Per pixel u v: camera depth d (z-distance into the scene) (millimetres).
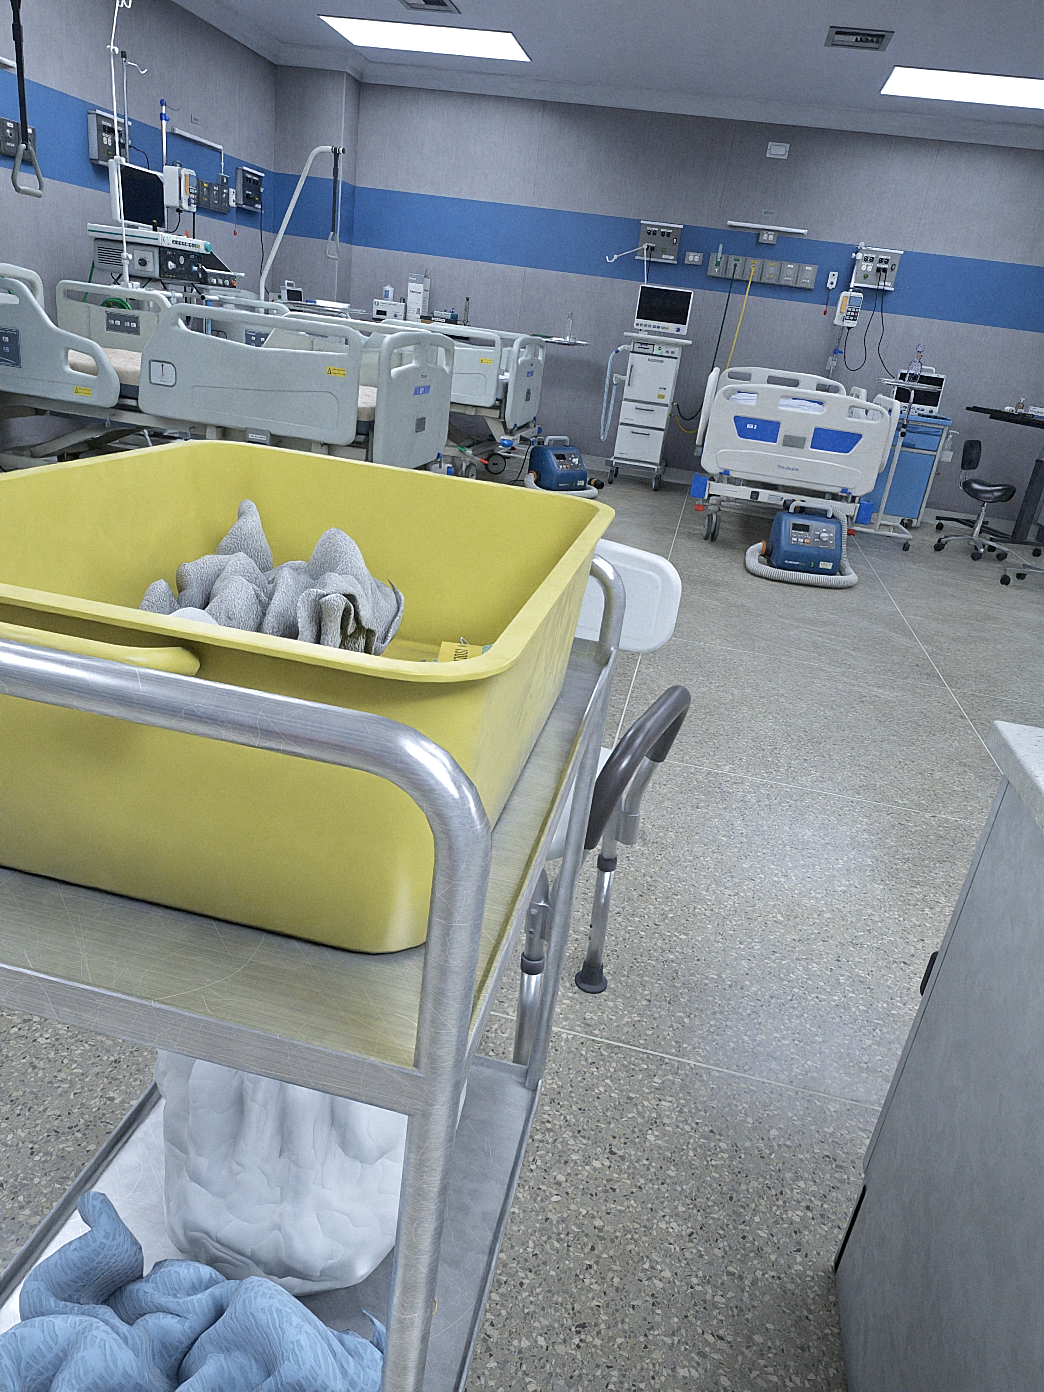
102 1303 816
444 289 7212
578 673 906
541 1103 1357
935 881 2091
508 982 1594
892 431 4827
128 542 767
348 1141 827
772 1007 1620
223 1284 789
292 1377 708
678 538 5300
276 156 6849
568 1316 1071
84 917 480
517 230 6957
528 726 650
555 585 548
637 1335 1061
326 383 3415
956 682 3464
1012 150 6165
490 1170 1040
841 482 4872
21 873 507
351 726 338
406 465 3833
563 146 6697
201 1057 411
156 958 458
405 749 336
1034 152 6144
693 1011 1584
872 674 3428
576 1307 1082
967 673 3586
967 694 3349
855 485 4863
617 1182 1248
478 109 6725
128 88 5183
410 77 6722
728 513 6296
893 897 2005
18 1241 1072
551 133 6684
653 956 1711
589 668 923
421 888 465
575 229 6873
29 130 4493
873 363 6782
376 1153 827
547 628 606
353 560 778
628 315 7007
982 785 2617
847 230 6520
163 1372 772
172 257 4721
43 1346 722
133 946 464
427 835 449
